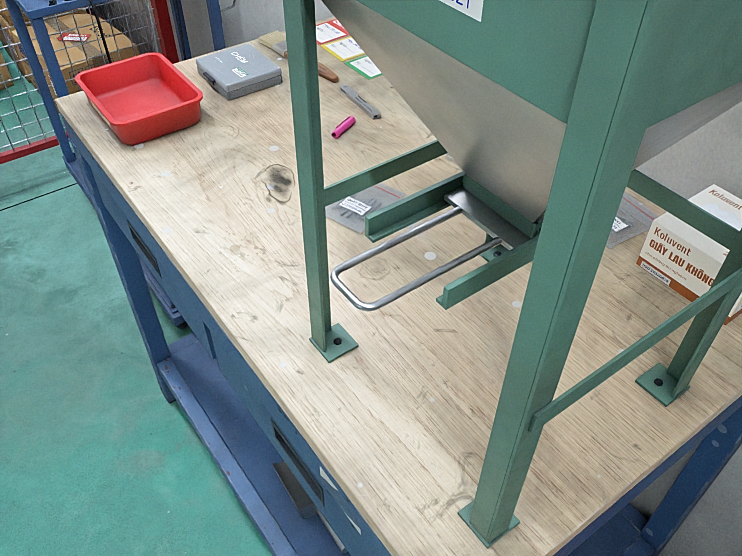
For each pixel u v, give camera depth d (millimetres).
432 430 636
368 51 461
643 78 263
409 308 746
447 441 627
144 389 1631
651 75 266
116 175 916
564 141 299
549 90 298
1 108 2535
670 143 458
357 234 834
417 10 349
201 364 1488
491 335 719
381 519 573
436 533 565
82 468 1480
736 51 305
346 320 733
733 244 558
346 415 647
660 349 708
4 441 1527
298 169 553
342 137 986
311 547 1200
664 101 292
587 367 690
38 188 2190
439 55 355
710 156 850
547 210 327
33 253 1970
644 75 262
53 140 2170
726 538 1116
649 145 383
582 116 285
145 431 1548
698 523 1157
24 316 1795
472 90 359
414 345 709
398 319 735
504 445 462
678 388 650
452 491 592
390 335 718
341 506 642
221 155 952
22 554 1345
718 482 1077
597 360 697
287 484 1278
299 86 489
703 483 1032
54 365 1680
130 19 2663
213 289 764
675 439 631
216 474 1473
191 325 934
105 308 1818
